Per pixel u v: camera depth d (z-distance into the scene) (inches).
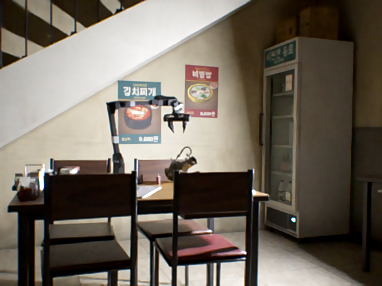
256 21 164.58
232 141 162.90
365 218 117.38
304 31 149.22
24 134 137.66
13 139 134.97
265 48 166.32
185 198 68.38
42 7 138.17
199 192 69.02
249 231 71.96
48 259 62.09
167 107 153.65
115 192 65.22
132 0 148.01
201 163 158.89
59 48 106.90
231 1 122.38
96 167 98.96
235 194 70.84
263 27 165.70
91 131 144.83
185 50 155.21
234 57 161.95
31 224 87.96
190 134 157.01
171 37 116.69
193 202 68.79
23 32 136.50
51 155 140.71
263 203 168.43
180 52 154.59
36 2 137.50
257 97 165.88
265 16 165.83
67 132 142.18
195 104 157.14
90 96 144.31
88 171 98.53
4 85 102.91
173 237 68.22
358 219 149.59
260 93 166.26
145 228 92.02
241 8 160.29
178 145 155.58
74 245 77.25
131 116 149.20
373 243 142.15
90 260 68.23
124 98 148.14
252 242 78.84
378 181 110.90
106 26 110.65
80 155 143.87
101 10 144.55
